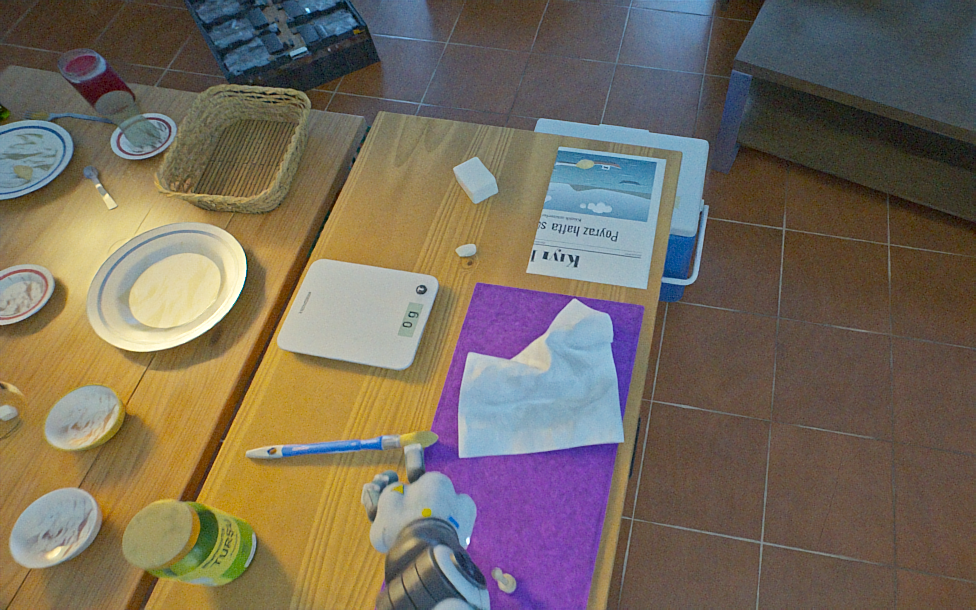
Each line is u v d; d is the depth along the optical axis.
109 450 0.931
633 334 0.983
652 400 1.753
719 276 1.931
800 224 2.017
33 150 1.186
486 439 0.898
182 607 0.816
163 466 0.920
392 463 0.899
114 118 1.229
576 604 0.810
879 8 1.809
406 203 1.106
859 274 1.931
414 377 0.958
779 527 1.597
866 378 1.777
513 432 0.907
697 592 1.530
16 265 1.057
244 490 0.883
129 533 0.715
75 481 0.911
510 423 0.913
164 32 2.445
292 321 0.982
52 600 0.841
